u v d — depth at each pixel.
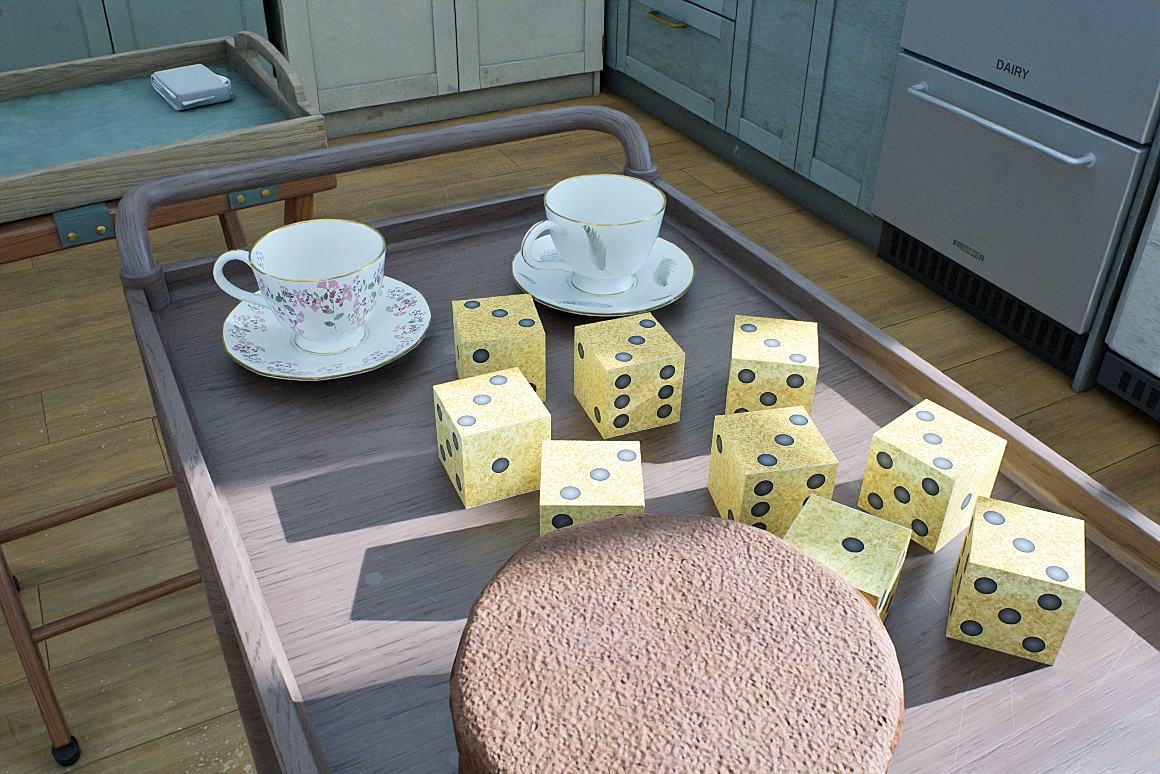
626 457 0.531
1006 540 0.483
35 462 1.742
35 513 1.635
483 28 2.993
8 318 2.130
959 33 1.963
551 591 0.413
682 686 0.375
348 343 0.691
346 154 0.822
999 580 0.470
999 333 2.142
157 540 1.591
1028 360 2.058
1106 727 0.455
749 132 2.685
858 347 0.703
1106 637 0.500
